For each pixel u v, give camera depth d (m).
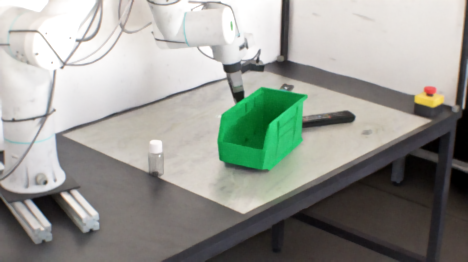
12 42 1.915
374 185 4.054
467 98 4.637
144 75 2.725
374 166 2.456
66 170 2.285
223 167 2.321
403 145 2.531
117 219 2.039
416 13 2.791
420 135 2.594
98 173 2.272
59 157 2.362
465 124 4.155
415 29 2.811
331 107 2.756
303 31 3.130
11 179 2.060
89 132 2.528
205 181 2.239
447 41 2.742
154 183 2.224
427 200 3.915
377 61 2.950
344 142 2.494
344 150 2.440
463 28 2.663
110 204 2.110
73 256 1.875
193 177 2.260
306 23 3.111
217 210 2.093
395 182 4.044
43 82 1.997
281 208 2.151
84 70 2.541
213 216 2.064
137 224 2.019
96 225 1.983
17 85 1.970
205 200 2.141
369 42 2.954
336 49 3.049
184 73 2.862
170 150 2.418
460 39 2.708
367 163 2.403
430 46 2.794
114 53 2.616
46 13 1.915
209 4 2.430
